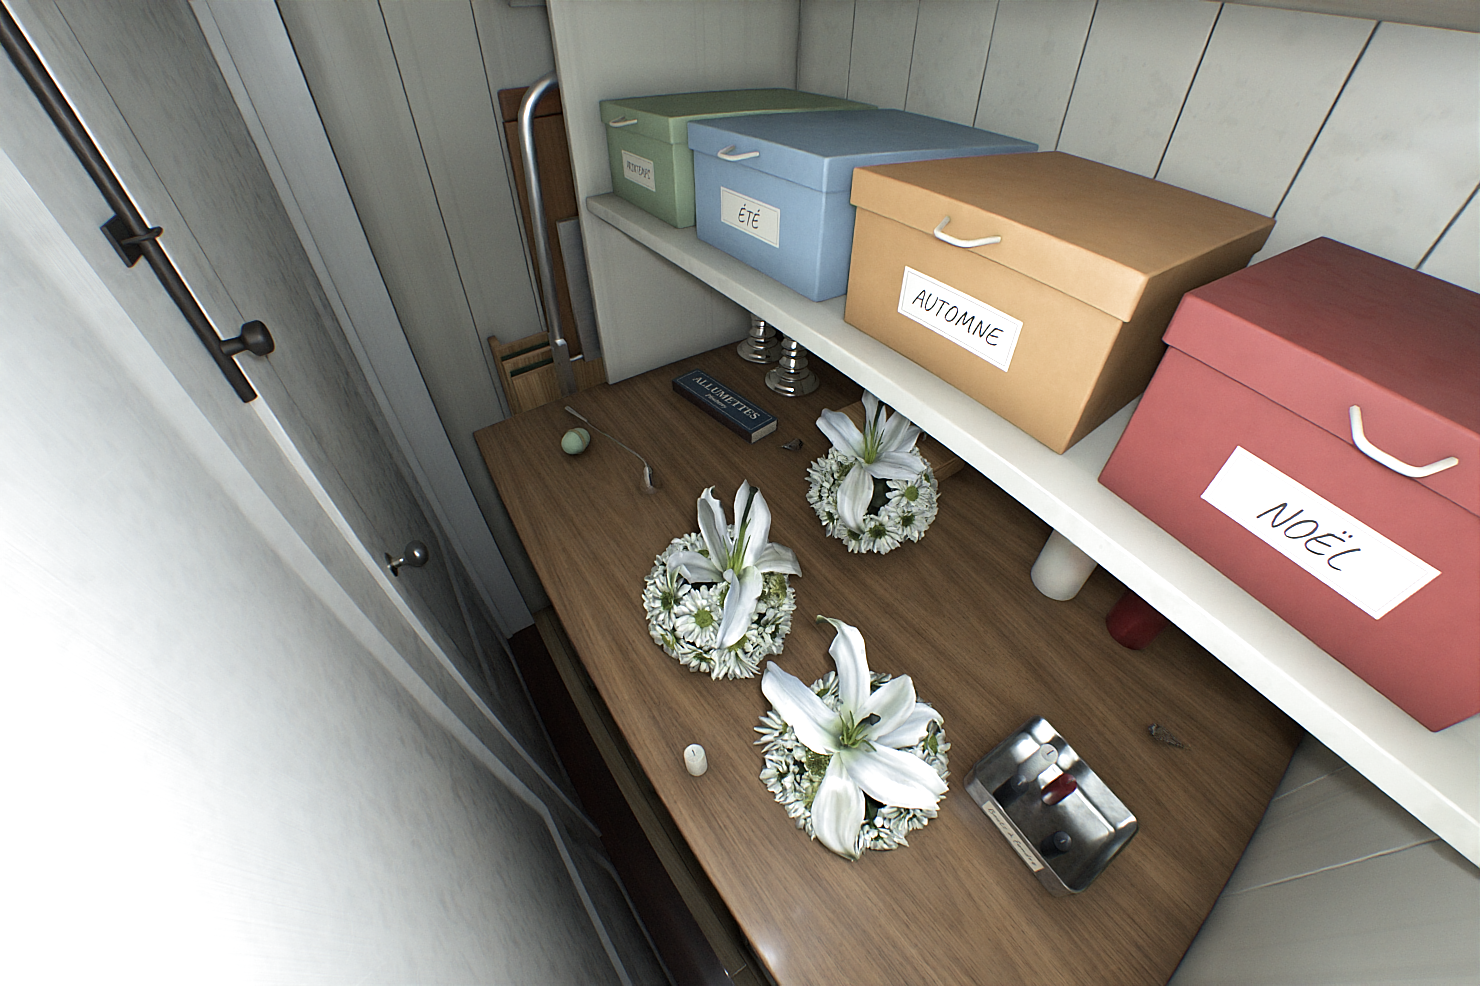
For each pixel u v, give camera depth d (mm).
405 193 927
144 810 140
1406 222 368
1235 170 456
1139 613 628
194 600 214
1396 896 280
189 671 190
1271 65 397
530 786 821
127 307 239
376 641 456
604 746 1534
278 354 498
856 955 437
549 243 877
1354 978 260
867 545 706
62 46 247
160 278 270
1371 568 228
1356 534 229
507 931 388
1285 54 386
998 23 574
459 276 1093
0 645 117
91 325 215
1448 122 324
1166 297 316
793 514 827
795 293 544
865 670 448
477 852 427
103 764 133
